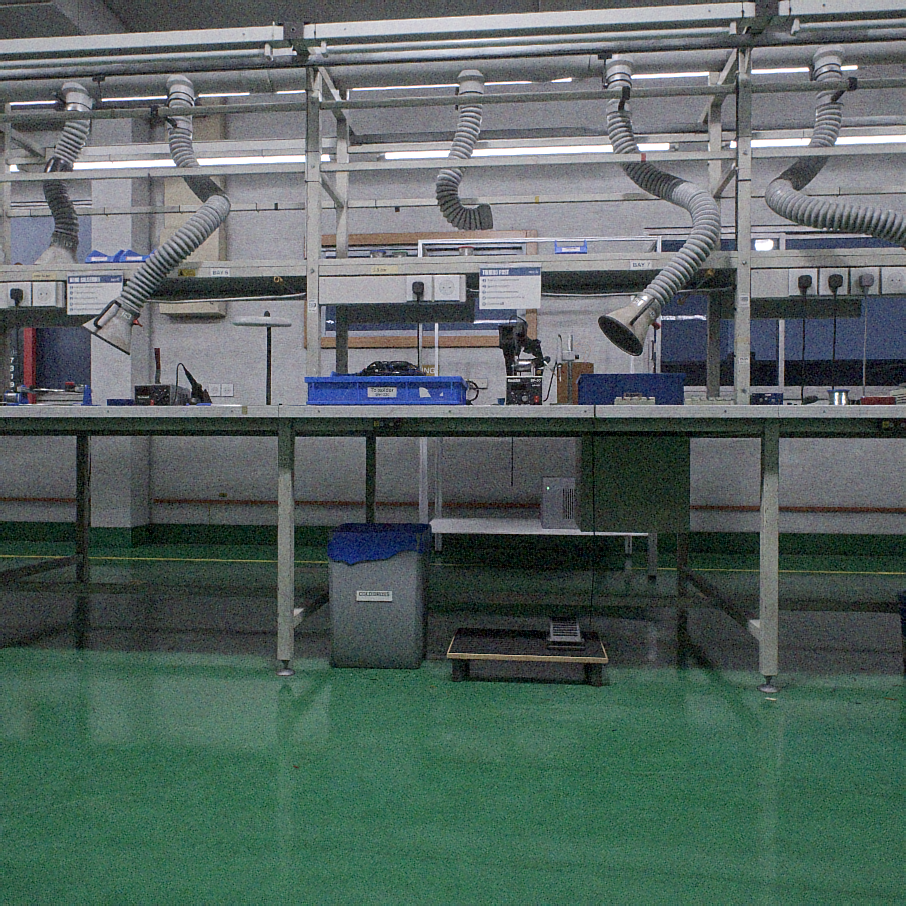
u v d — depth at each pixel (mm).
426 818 1451
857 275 2468
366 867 1281
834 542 5130
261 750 1774
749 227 2508
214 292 3103
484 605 3429
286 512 2356
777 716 2017
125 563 4619
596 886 1228
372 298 2631
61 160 2944
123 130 5333
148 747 1789
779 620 3154
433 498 5405
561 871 1271
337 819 1446
